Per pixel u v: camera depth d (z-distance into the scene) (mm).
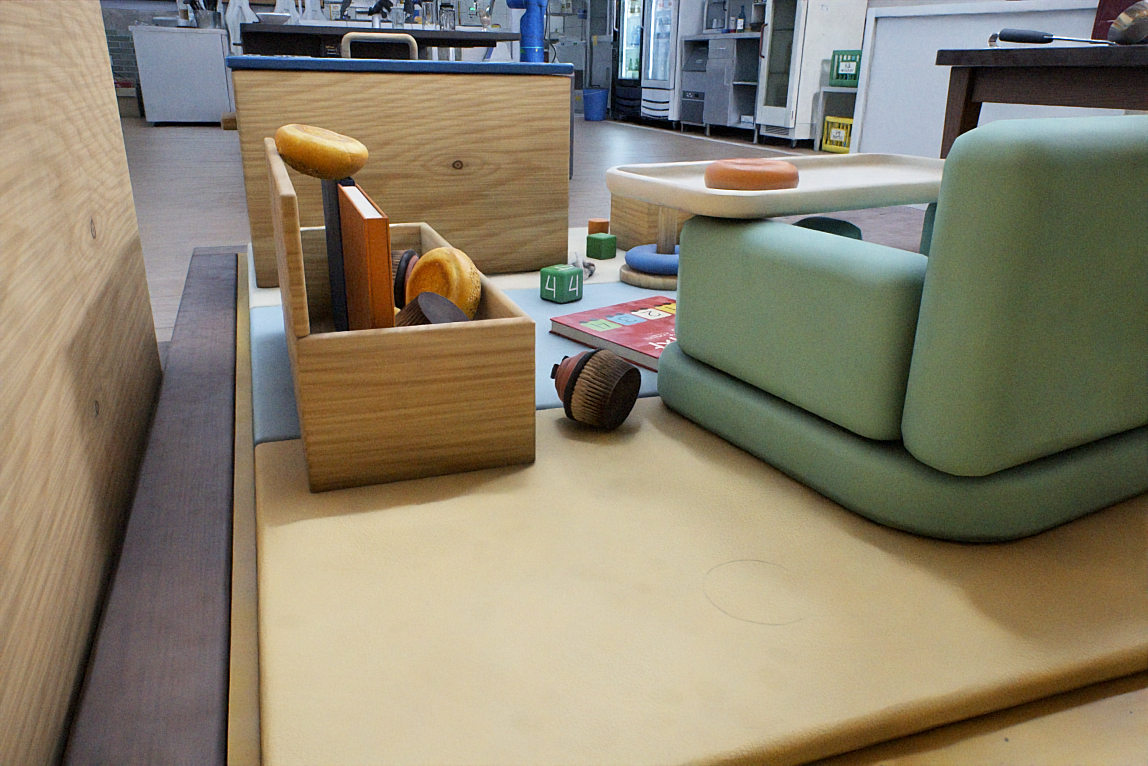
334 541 526
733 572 501
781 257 583
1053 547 535
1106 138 454
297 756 365
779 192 625
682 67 8182
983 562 517
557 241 1213
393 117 1085
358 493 585
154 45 7371
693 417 699
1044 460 536
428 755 366
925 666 426
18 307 417
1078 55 1426
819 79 6567
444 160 1123
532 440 626
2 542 358
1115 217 471
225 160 5277
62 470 464
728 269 629
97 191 658
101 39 766
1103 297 490
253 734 404
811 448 584
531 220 1190
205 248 1419
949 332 476
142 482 639
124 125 7622
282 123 1044
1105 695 440
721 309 644
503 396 607
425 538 531
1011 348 465
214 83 7612
